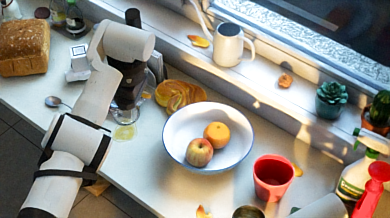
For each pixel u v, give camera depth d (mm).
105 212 2663
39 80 1937
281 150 1677
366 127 1475
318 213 1129
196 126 1730
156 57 1780
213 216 1562
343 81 1574
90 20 2107
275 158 1557
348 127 1550
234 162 1634
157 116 1796
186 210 1581
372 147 1357
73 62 1851
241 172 1642
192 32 1834
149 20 1887
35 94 1898
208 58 1755
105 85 1251
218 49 1688
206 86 1857
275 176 1600
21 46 1866
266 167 1583
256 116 1763
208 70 1804
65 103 1862
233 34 1729
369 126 1458
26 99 1888
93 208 2682
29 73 1940
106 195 2720
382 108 1410
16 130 3014
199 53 1772
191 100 1771
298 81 1668
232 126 1701
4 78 1958
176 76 1895
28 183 2800
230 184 1620
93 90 1247
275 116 1714
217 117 1719
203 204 1588
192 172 1615
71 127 1193
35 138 2970
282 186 1489
